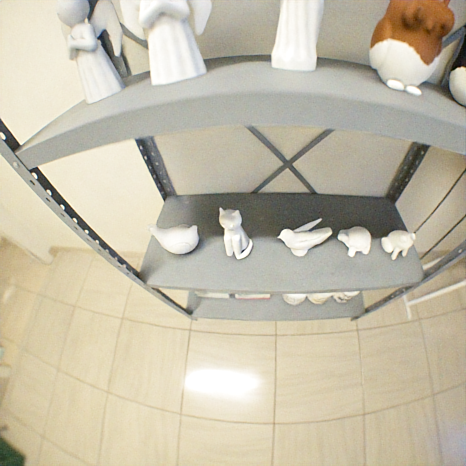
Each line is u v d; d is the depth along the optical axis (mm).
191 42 161
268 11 257
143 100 146
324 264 517
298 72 178
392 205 630
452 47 219
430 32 94
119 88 213
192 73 183
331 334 879
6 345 773
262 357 845
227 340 904
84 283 1110
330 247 546
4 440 411
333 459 504
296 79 152
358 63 307
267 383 767
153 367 818
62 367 758
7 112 353
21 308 964
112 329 931
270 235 584
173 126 150
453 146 129
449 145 130
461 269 964
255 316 860
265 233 590
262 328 932
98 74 180
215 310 886
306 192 693
